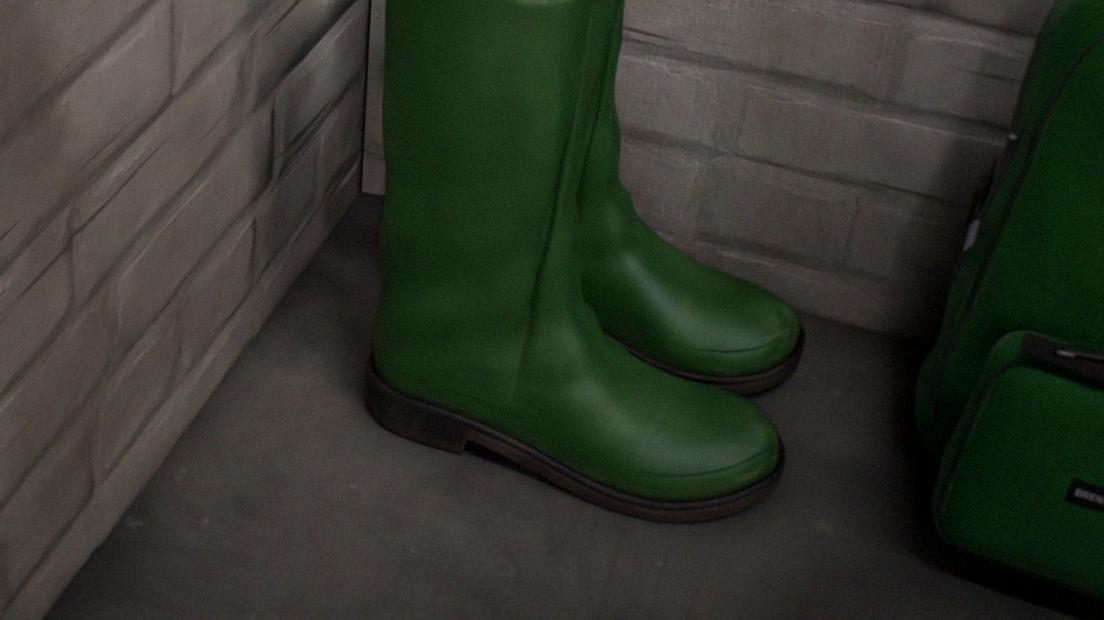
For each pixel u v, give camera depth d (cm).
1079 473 92.1
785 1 114.6
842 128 117.2
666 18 118.9
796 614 98.7
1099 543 93.0
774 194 121.6
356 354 119.4
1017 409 92.9
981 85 111.3
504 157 98.6
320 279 126.9
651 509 105.1
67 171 87.3
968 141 113.5
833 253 121.8
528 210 100.4
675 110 122.0
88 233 91.3
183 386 109.6
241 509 105.3
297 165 121.2
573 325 105.3
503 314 104.3
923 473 109.9
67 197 87.9
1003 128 112.1
